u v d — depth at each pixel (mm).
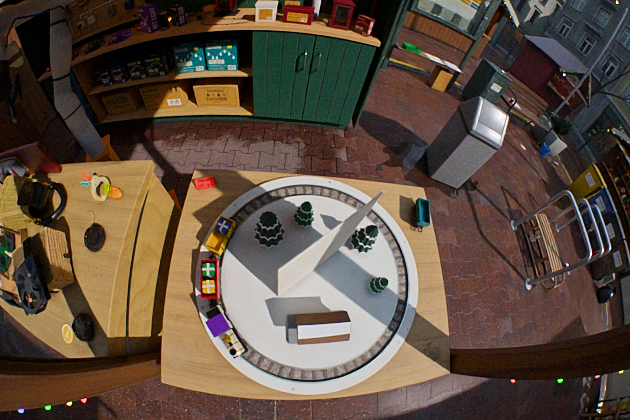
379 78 2606
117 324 382
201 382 415
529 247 1731
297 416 942
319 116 1766
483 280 1497
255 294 530
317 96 1586
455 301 1388
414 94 2580
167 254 706
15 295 213
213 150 1660
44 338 248
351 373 470
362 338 516
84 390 163
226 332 425
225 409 895
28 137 1182
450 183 1847
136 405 753
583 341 161
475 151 1456
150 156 1551
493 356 373
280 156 1721
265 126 1853
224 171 696
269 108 1678
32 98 1049
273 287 545
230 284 530
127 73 1262
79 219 434
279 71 1379
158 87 1459
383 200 738
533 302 1461
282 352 475
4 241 257
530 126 3472
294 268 342
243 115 1792
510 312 1389
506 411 947
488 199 1928
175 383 397
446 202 1790
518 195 2101
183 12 950
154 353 497
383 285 522
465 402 1023
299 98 1601
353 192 711
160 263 651
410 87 2660
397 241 657
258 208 636
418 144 2077
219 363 449
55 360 138
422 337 547
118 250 430
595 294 1667
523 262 1653
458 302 1387
